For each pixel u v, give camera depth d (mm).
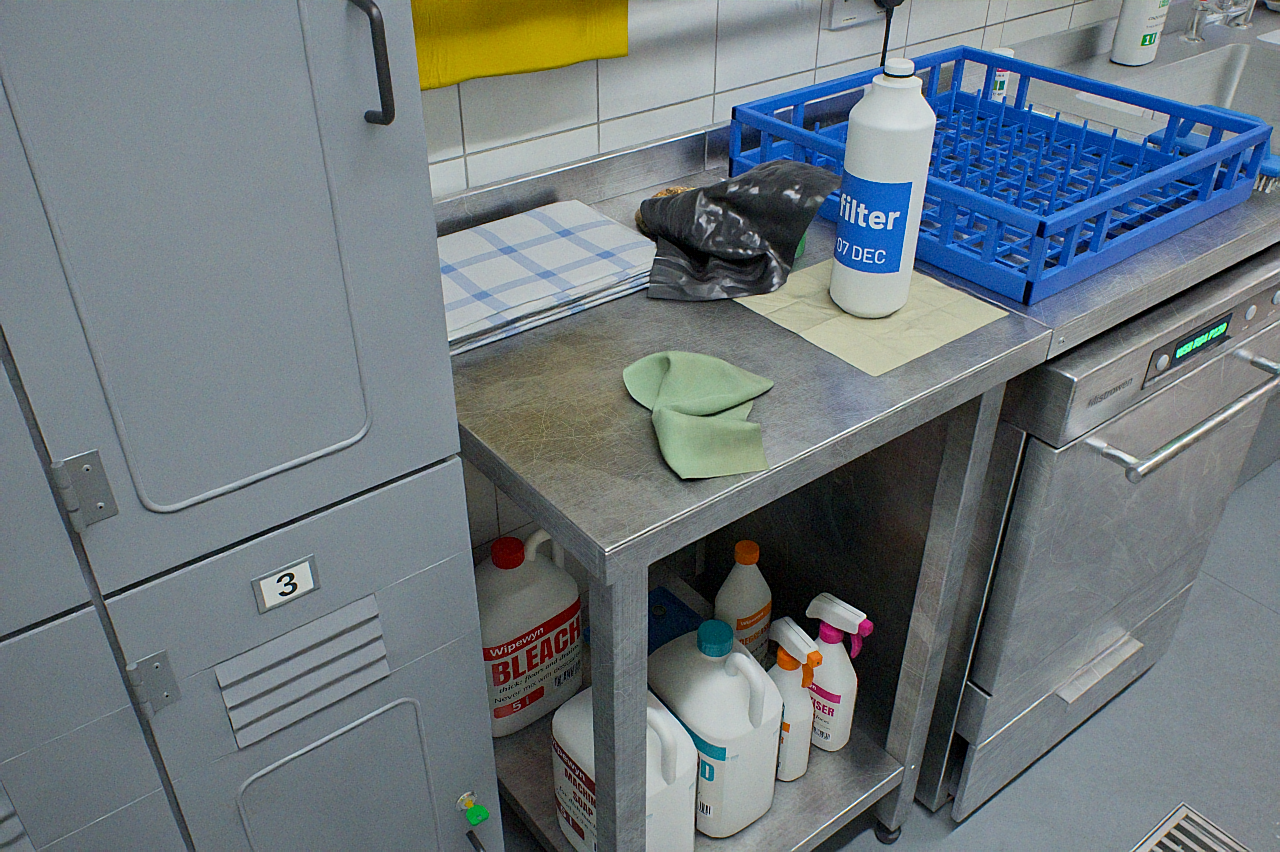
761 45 1549
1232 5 2145
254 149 710
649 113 1479
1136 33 1968
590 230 1331
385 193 783
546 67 1255
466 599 1026
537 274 1228
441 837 1168
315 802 1023
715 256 1275
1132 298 1273
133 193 676
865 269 1159
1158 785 1784
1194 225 1416
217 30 664
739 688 1370
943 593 1379
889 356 1136
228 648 879
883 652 1661
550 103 1374
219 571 841
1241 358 1506
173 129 674
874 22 1671
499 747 1589
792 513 1722
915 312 1215
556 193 1419
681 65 1476
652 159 1494
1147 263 1322
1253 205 1470
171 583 819
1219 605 2132
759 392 1063
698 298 1234
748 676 1332
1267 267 1451
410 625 995
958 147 1622
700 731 1366
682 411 1000
